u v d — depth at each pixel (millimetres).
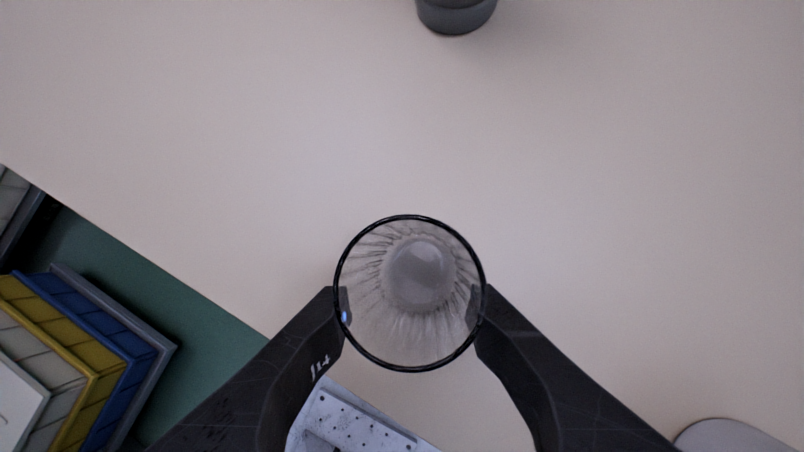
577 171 204
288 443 501
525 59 216
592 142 204
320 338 108
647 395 184
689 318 186
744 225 187
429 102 222
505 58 218
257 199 232
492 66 219
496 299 117
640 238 194
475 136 215
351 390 207
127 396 882
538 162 207
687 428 178
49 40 275
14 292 845
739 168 191
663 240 192
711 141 195
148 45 261
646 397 184
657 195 196
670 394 183
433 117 221
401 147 221
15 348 703
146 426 1032
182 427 75
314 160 229
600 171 202
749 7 201
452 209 212
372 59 232
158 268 1091
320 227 223
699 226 190
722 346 182
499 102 215
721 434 164
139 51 261
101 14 271
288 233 226
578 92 209
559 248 200
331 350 116
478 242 207
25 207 1001
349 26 237
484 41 222
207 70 250
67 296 930
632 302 191
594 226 198
